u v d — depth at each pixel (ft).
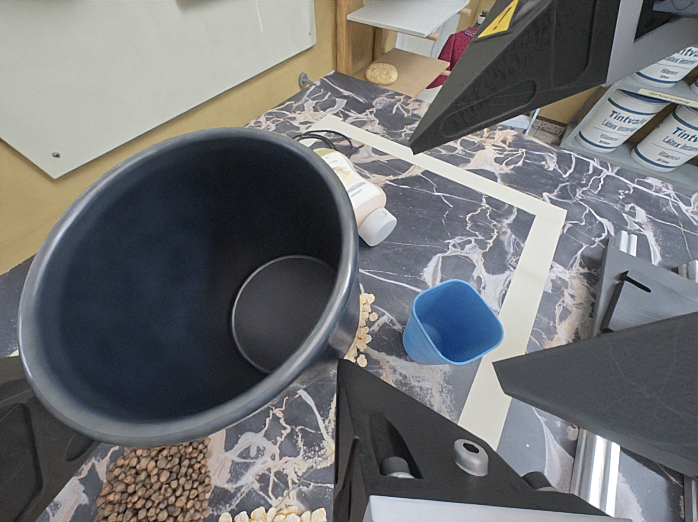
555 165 1.492
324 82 2.026
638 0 0.208
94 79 1.271
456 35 3.521
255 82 2.093
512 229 1.229
